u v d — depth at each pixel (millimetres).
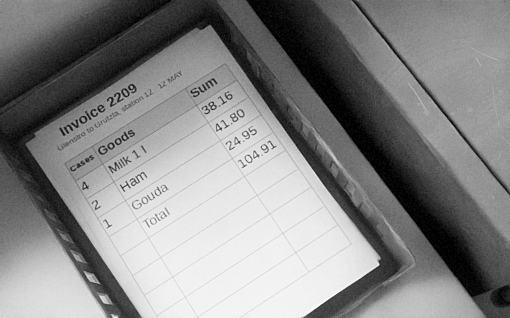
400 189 804
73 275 748
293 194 729
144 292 711
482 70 656
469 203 633
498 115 644
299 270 709
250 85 761
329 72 778
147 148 749
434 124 645
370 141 796
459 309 719
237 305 703
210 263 715
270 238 719
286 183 732
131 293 712
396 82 657
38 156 754
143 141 752
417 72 659
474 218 645
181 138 750
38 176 773
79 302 741
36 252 756
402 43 666
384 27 671
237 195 731
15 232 763
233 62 768
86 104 766
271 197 729
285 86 789
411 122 648
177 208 731
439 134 642
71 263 686
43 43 755
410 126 651
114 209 734
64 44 780
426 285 727
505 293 1080
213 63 770
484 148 637
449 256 789
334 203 724
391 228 678
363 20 674
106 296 723
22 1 677
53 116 788
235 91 760
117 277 717
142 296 711
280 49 801
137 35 758
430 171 675
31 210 768
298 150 740
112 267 720
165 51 777
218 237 722
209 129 751
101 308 673
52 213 740
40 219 765
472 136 640
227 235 722
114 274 718
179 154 746
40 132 760
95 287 699
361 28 672
